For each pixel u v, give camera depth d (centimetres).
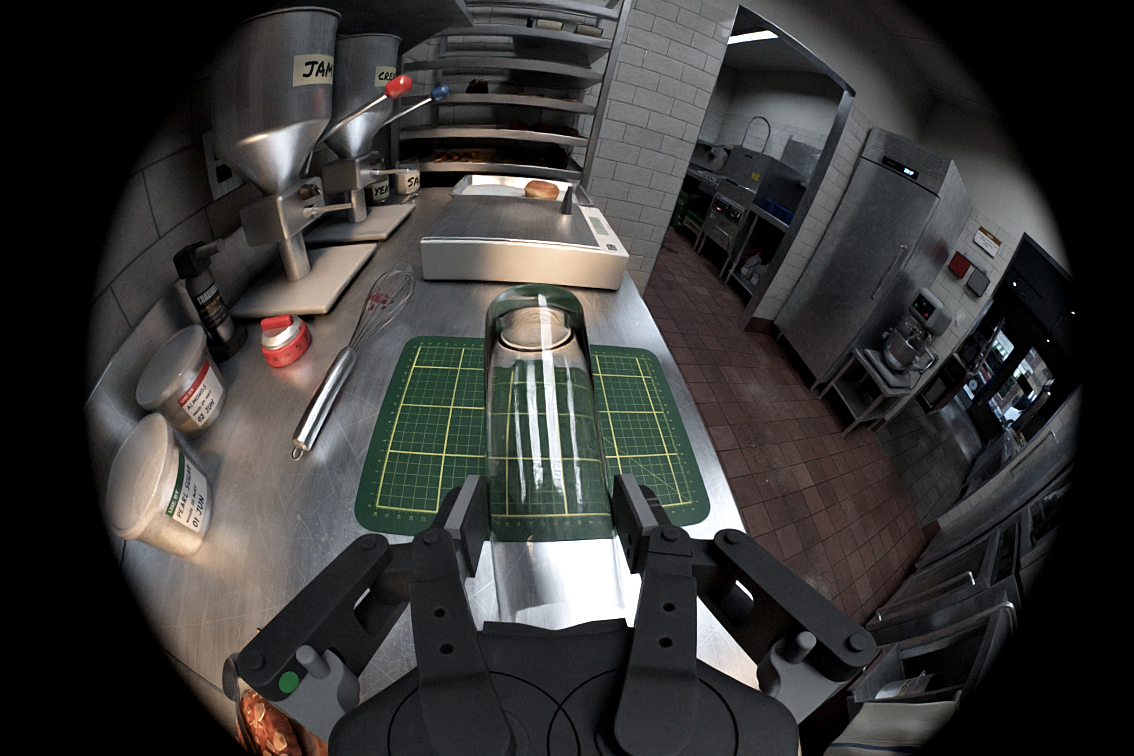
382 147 71.2
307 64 12.0
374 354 29.3
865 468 153.3
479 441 25.1
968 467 188.3
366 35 19.3
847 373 184.6
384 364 28.7
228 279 24.7
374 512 18.7
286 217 23.6
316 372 25.8
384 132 68.9
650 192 143.4
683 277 278.7
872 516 126.4
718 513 24.7
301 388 24.0
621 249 43.6
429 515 19.8
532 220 44.9
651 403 32.0
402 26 32.0
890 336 140.1
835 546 111.7
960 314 102.4
